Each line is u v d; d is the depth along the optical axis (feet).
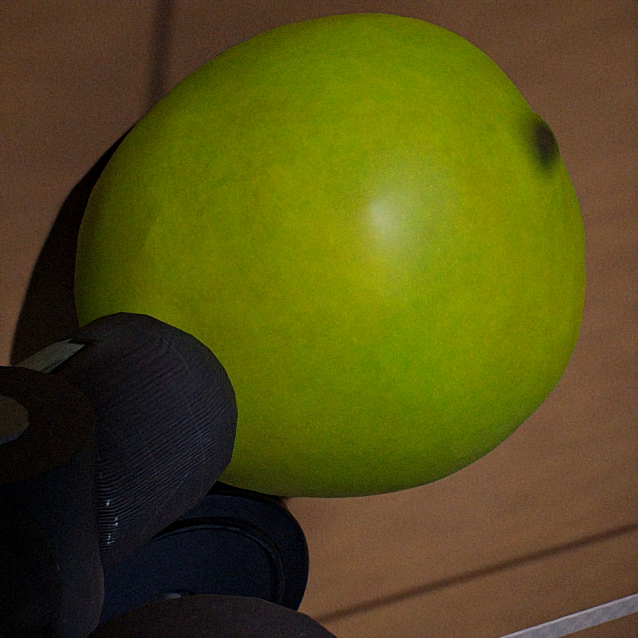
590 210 1.081
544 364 0.783
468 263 0.738
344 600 1.190
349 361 0.736
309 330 0.732
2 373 0.652
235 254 0.736
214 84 0.779
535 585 1.292
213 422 0.677
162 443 0.657
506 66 0.978
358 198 0.724
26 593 0.581
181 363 0.676
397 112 0.740
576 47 0.995
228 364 0.749
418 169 0.732
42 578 0.592
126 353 0.669
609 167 1.067
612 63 1.017
